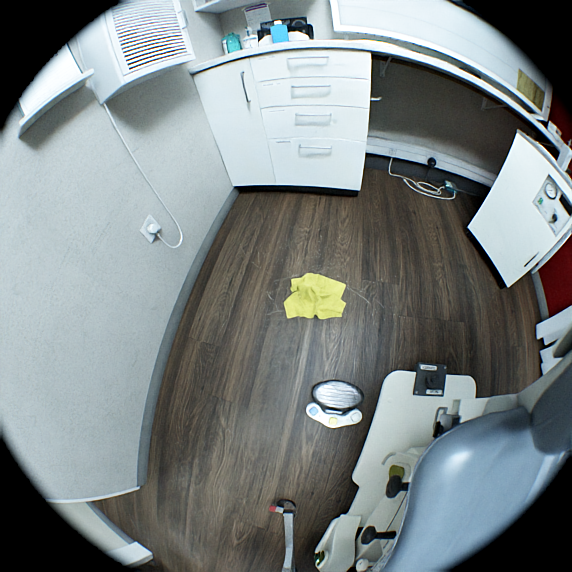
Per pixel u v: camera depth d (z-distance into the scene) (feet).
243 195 4.326
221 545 1.055
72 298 1.199
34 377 0.580
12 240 0.412
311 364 2.540
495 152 2.430
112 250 1.677
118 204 1.624
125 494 1.366
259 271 3.301
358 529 1.112
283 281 3.163
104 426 1.340
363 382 2.336
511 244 1.994
